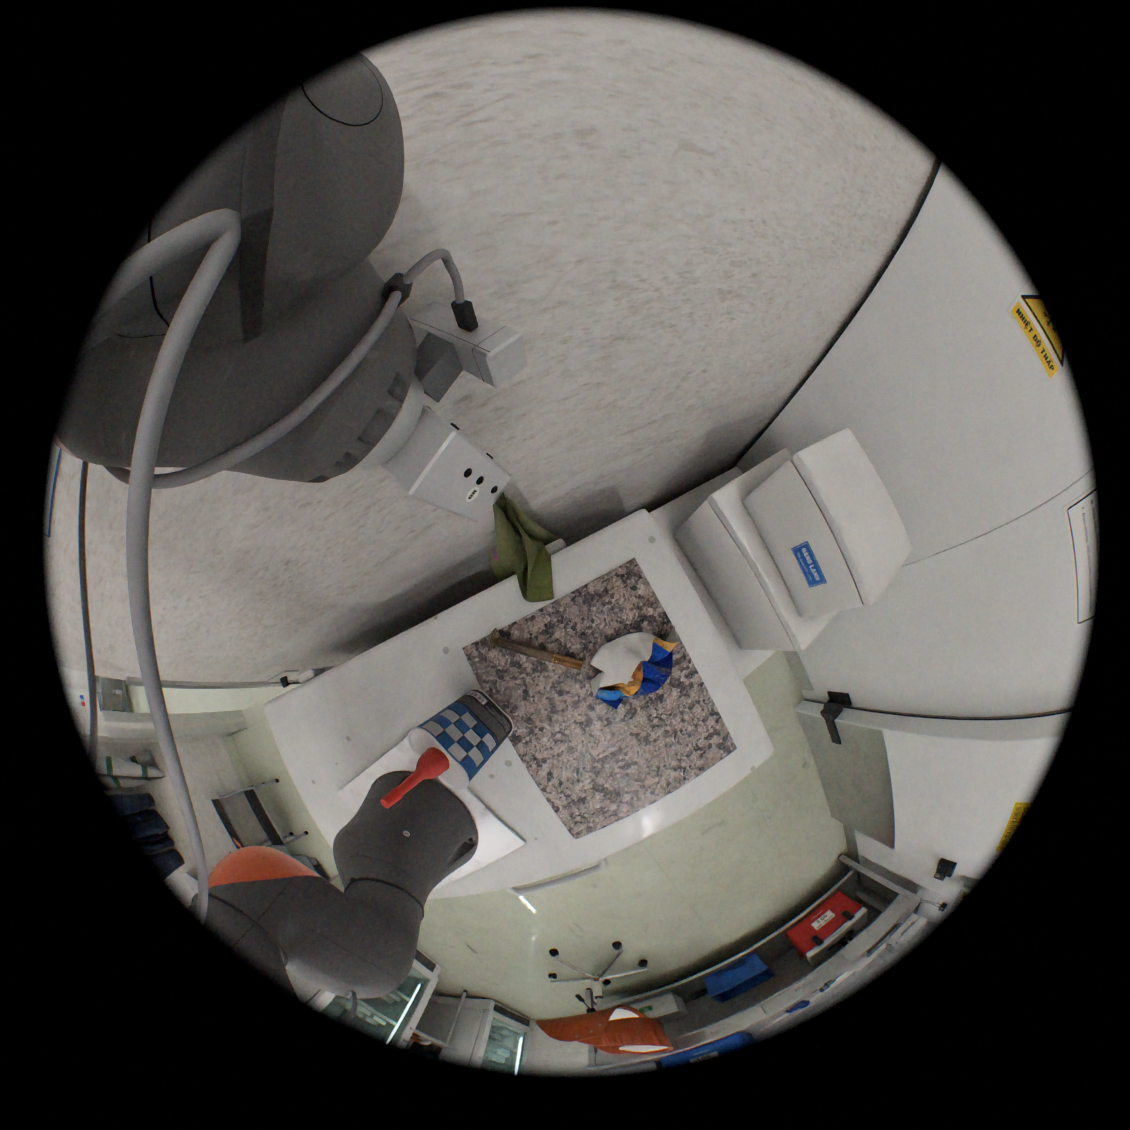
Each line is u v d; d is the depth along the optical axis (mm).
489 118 60
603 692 451
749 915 763
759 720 474
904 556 384
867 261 246
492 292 199
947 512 369
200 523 173
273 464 79
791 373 616
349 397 85
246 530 235
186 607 217
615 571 553
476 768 333
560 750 464
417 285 161
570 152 101
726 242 214
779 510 534
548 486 581
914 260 159
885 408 455
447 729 351
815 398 654
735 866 938
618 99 56
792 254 238
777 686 1250
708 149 100
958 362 202
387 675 495
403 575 586
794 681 1252
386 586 586
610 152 105
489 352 134
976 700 261
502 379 153
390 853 237
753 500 601
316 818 375
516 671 503
